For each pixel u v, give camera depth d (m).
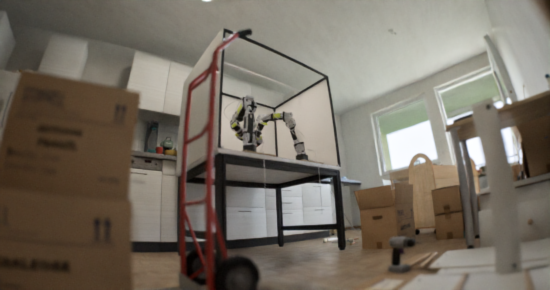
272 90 4.131
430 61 3.199
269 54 3.180
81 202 0.514
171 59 3.087
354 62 3.364
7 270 0.341
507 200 0.530
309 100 2.511
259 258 1.750
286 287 0.550
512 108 0.883
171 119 2.727
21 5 1.557
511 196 0.520
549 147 0.955
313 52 3.155
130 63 2.707
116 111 0.629
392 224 1.620
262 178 2.287
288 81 3.870
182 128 2.073
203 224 2.272
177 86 2.711
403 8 2.270
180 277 0.890
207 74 1.005
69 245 0.466
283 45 3.006
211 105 0.837
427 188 2.027
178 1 2.165
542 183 0.754
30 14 1.723
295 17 2.524
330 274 1.084
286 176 2.242
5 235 0.362
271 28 2.693
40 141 0.474
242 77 3.698
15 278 0.349
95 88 0.599
